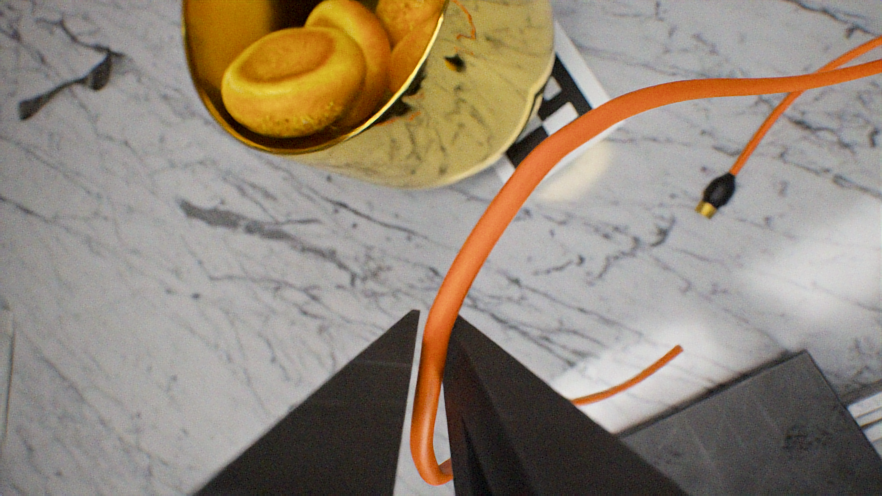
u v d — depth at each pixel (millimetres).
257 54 315
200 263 521
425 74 251
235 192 504
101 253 584
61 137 618
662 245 348
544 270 380
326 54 307
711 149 338
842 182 309
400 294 428
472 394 86
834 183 311
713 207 327
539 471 64
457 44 255
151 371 546
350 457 62
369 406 72
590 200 368
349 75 302
